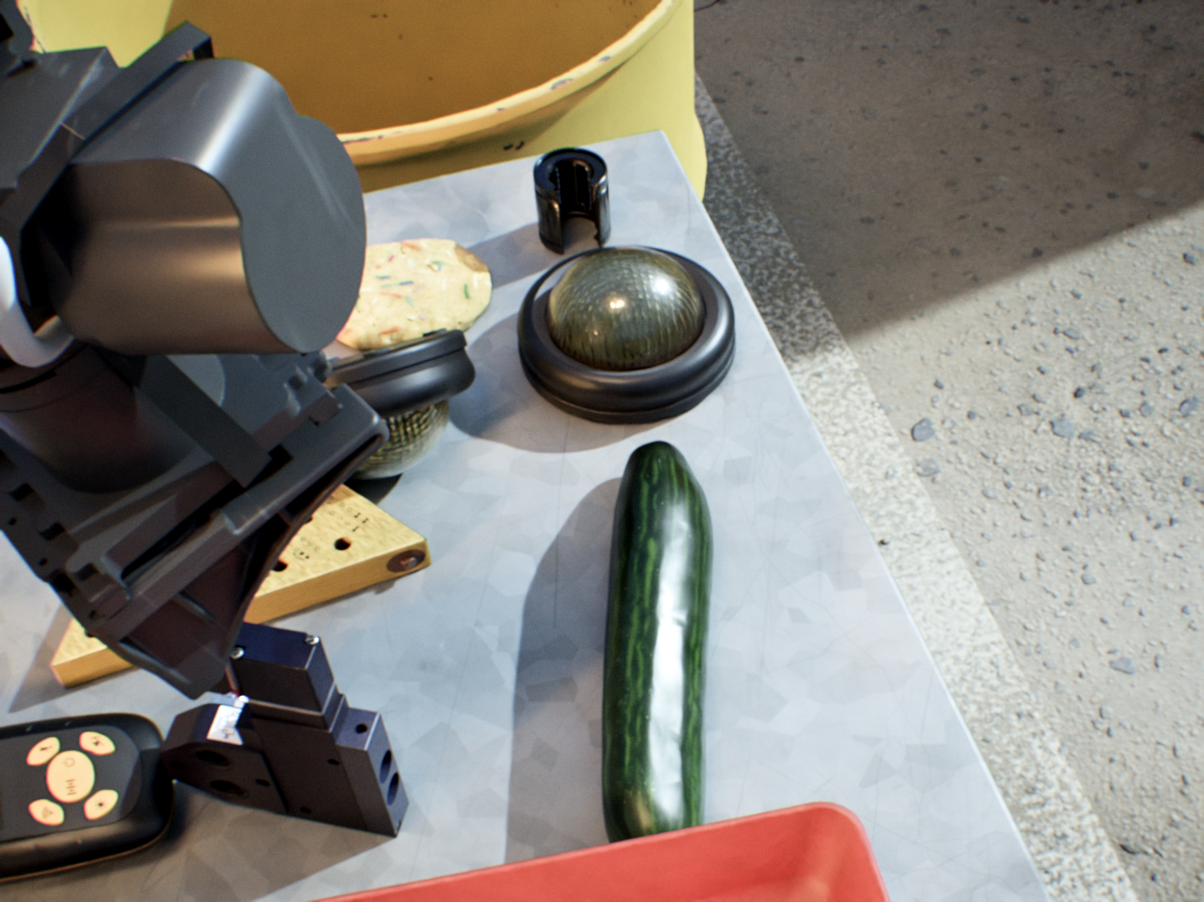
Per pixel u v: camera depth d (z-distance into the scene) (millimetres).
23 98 411
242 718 634
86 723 683
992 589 1485
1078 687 1431
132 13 1181
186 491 501
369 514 748
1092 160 1777
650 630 692
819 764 701
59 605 746
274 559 548
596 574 753
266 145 403
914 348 1634
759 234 1718
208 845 682
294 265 418
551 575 753
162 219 401
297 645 592
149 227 403
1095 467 1556
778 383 810
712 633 736
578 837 684
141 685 723
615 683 683
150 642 551
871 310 1661
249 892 671
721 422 798
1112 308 1662
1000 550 1507
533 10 1300
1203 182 1760
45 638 736
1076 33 1893
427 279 831
